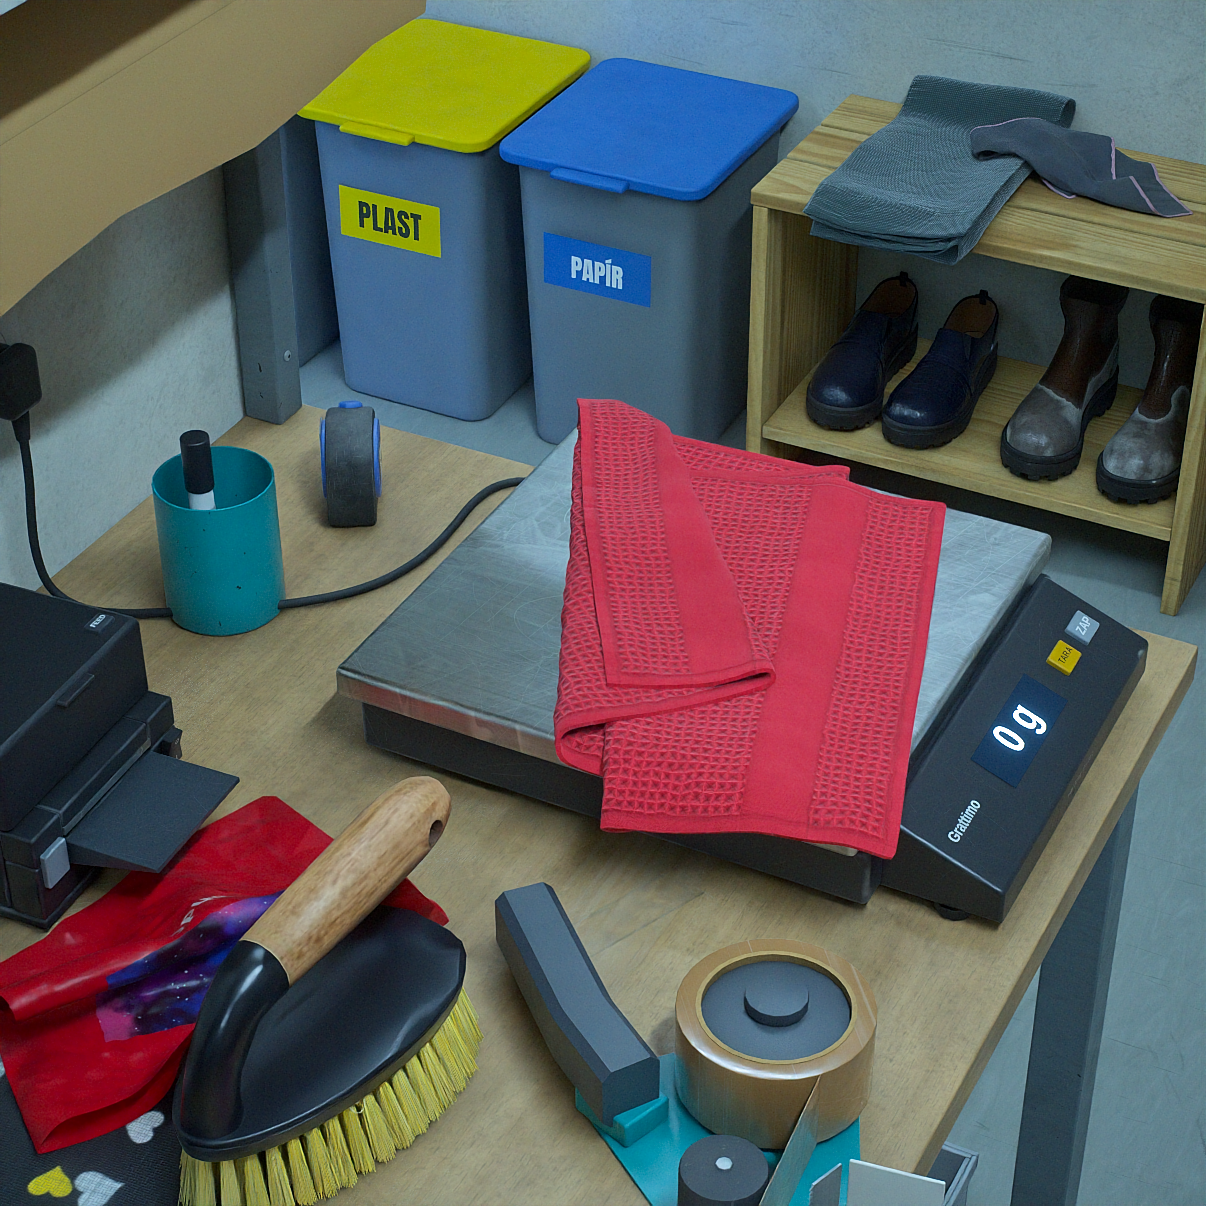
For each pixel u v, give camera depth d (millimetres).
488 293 3373
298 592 1665
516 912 1340
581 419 1679
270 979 1190
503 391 3501
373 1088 1242
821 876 1406
